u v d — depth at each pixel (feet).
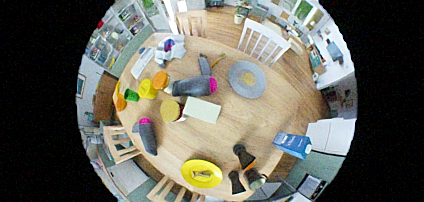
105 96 1.907
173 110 0.736
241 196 0.727
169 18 6.015
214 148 0.984
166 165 0.882
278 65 4.176
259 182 0.642
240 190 0.506
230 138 1.016
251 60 1.283
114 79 2.549
